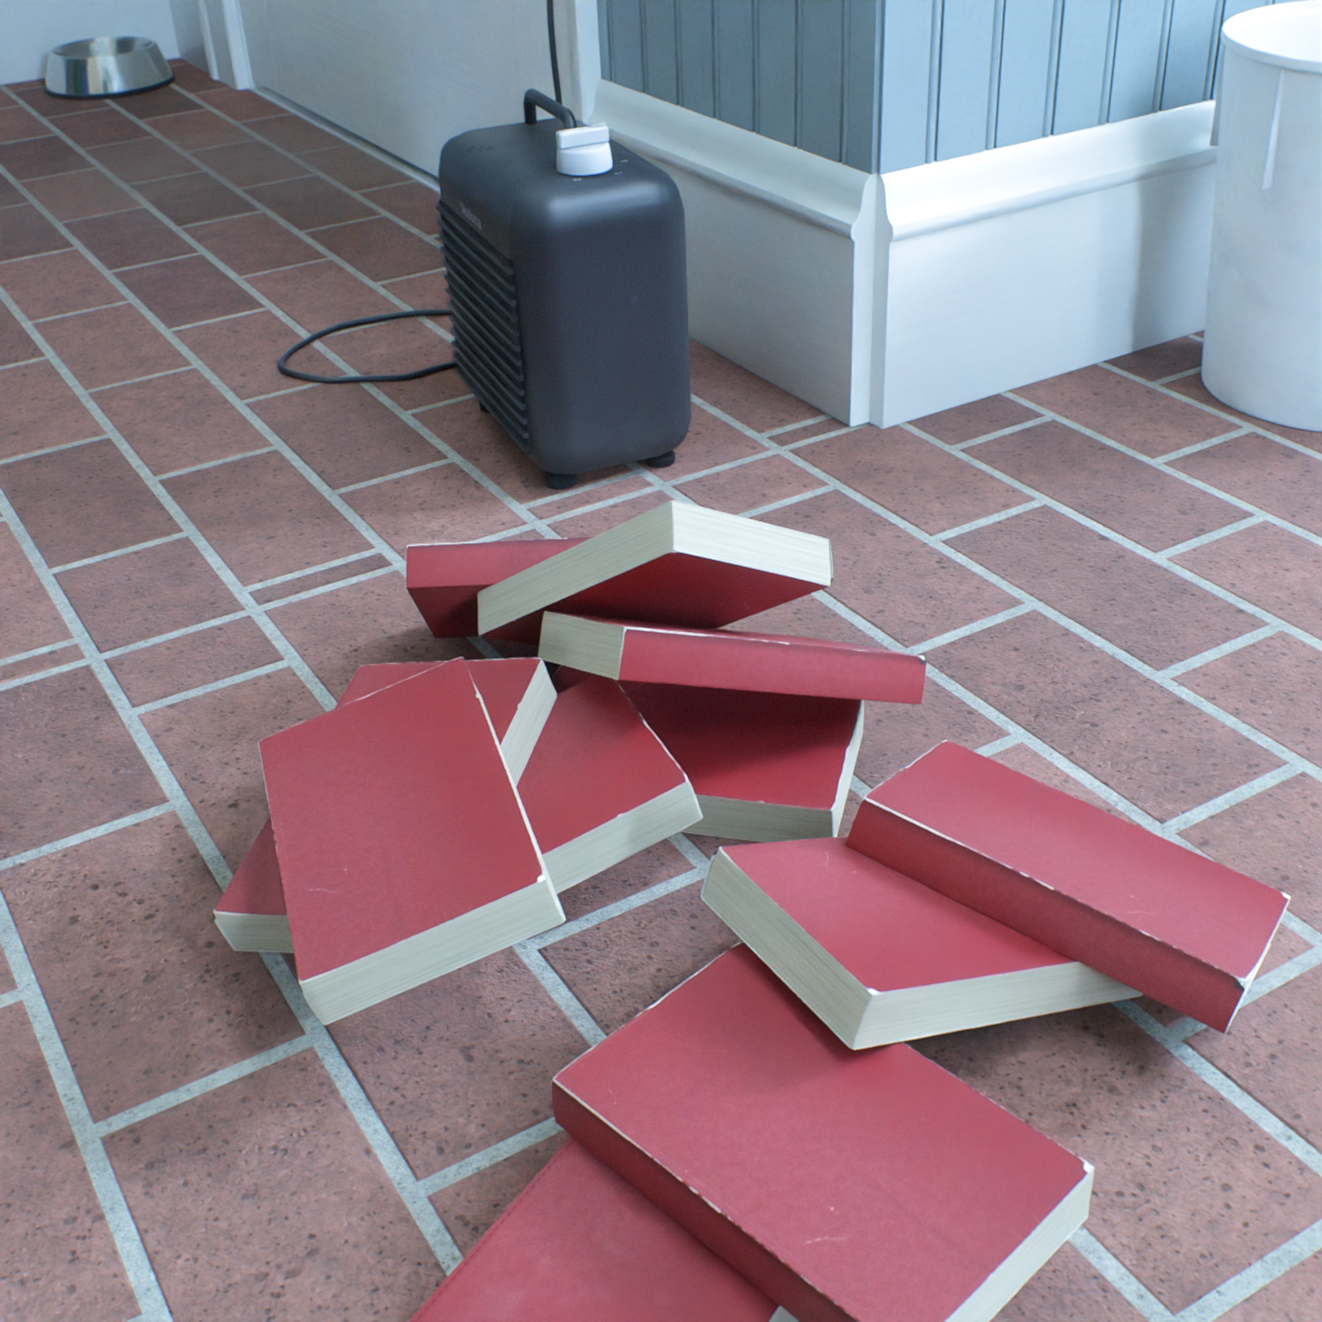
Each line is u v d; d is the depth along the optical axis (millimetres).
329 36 2026
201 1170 669
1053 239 1265
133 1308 614
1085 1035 712
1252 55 1126
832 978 637
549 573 873
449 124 1794
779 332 1311
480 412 1321
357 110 2022
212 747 928
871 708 935
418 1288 616
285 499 1199
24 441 1308
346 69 2011
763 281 1308
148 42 2415
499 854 684
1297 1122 666
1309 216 1142
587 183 1087
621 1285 582
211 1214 649
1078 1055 702
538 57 1520
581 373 1131
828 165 1202
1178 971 665
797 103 1217
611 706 828
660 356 1149
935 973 646
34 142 2139
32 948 789
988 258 1238
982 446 1227
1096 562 1069
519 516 1160
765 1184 586
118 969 773
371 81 1952
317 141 2083
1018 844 718
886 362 1231
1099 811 779
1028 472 1186
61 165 2034
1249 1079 686
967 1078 694
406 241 1712
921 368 1252
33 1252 637
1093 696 936
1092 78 1230
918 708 933
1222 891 729
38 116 2266
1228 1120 669
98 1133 689
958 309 1245
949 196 1196
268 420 1324
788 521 1136
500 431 1287
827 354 1262
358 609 1056
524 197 1079
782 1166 592
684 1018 658
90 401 1377
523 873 671
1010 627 1004
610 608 879
